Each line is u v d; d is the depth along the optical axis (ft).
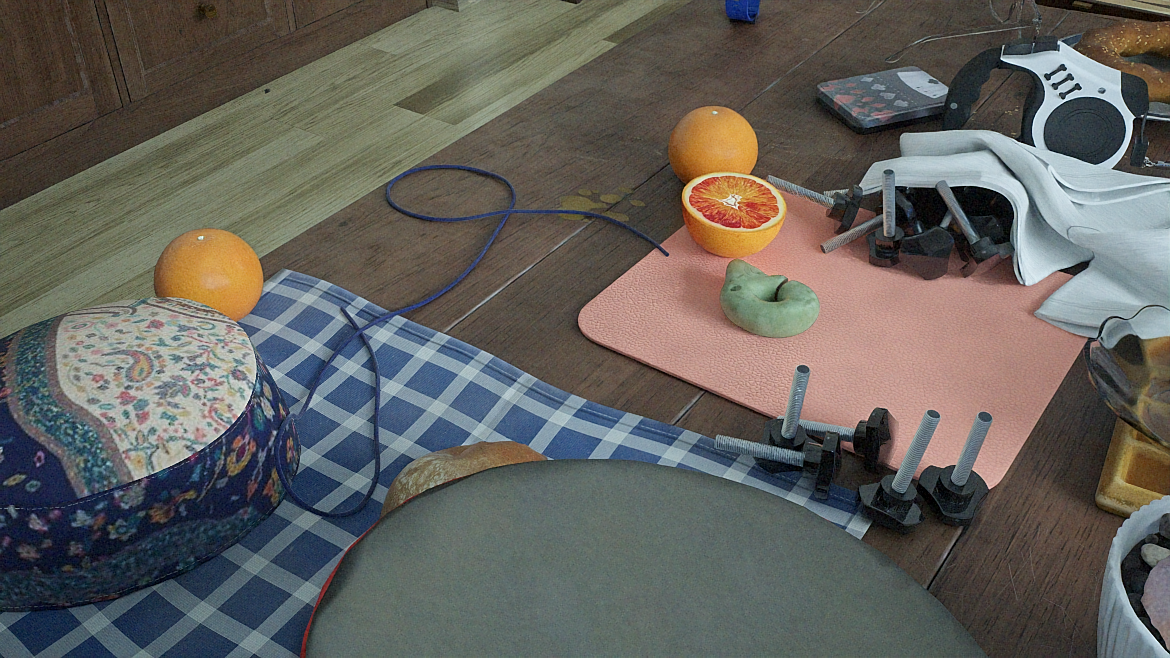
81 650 1.807
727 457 2.136
